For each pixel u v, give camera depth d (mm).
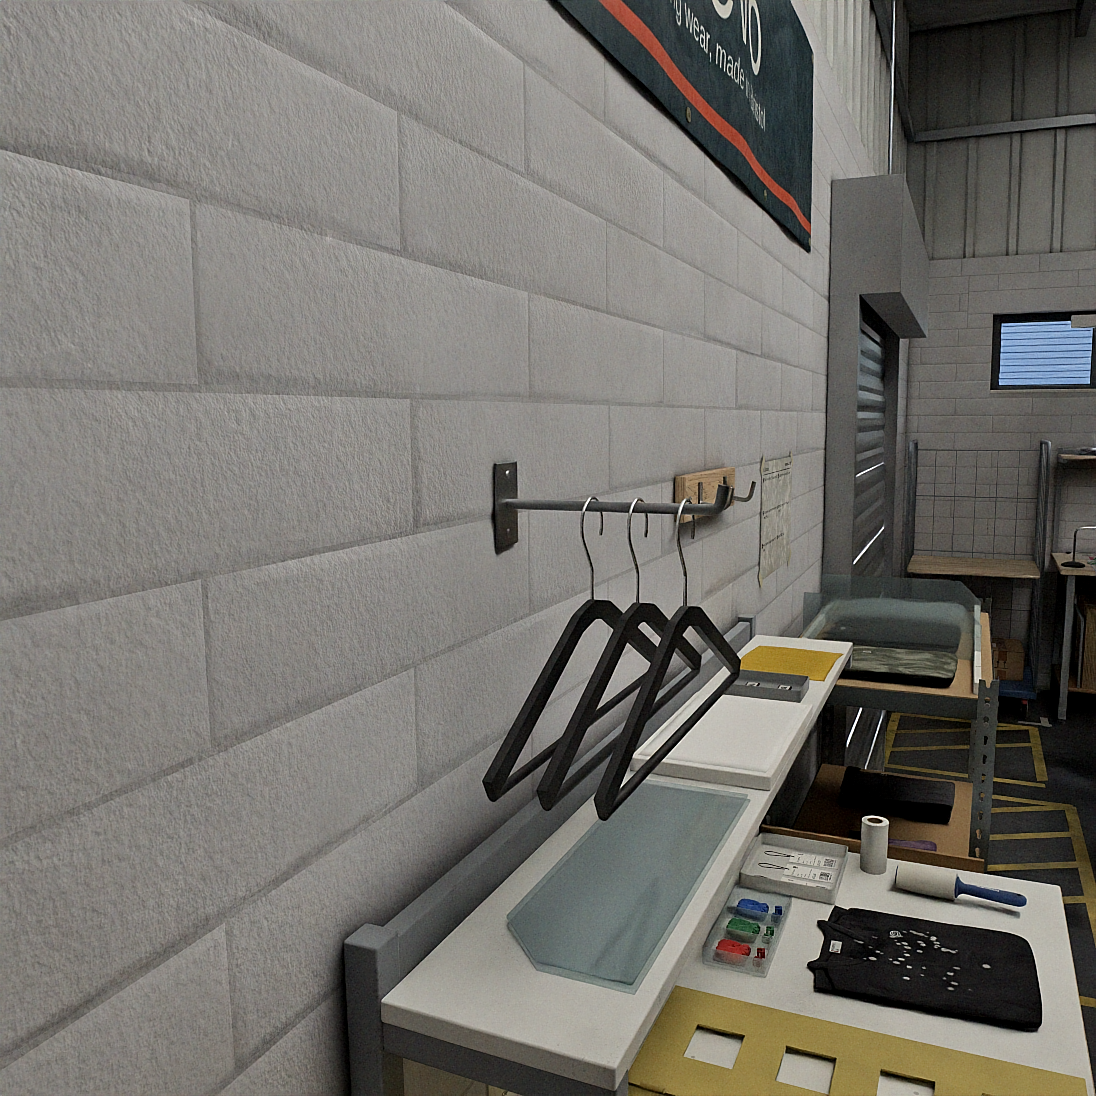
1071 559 5567
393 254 724
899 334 4065
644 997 683
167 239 518
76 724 479
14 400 441
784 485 2241
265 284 594
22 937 454
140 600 515
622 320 1191
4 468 437
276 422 610
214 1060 579
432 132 765
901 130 5590
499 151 871
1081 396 5713
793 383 2306
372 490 711
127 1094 517
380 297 709
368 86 684
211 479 559
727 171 1635
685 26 1363
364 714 714
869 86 4044
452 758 841
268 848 619
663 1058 1217
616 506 858
